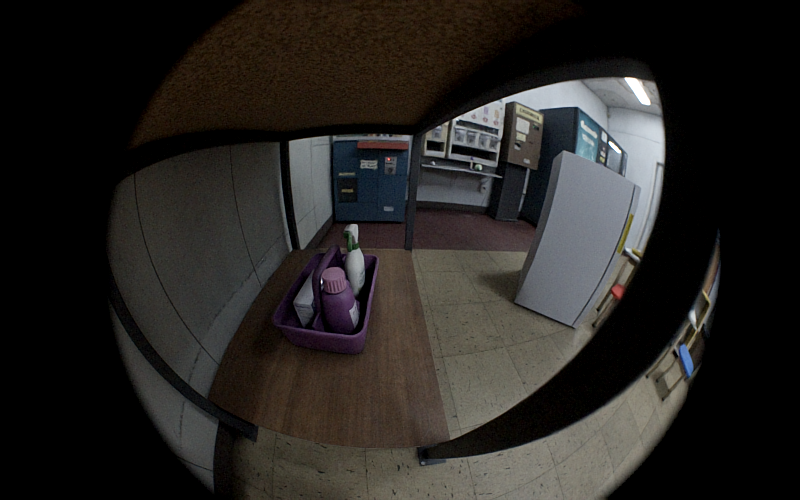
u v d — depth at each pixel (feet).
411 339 1.703
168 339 0.465
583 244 2.122
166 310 0.520
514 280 3.936
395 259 2.935
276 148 2.178
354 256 1.851
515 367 2.095
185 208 0.765
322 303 1.328
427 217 7.163
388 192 5.704
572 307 2.508
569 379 0.210
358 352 1.479
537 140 5.817
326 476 0.808
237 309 1.579
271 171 2.198
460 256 4.703
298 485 0.594
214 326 1.132
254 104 0.653
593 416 1.079
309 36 0.234
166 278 0.567
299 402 1.001
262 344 1.350
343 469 0.932
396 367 1.431
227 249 1.454
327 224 5.420
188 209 0.806
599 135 4.199
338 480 0.802
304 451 0.990
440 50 0.397
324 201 5.006
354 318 1.437
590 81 3.893
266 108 0.812
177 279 0.704
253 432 0.917
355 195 5.639
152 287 0.389
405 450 1.220
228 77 0.235
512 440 0.293
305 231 3.825
